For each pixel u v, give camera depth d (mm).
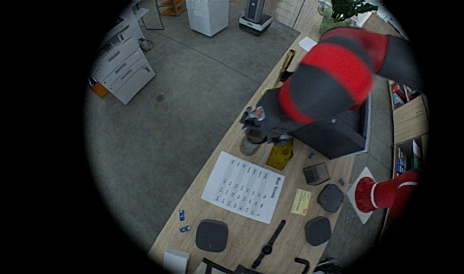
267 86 729
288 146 602
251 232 446
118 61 1026
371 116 2146
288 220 485
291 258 418
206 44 2078
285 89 197
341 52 116
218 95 1729
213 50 2043
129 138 1295
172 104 1566
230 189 499
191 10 1767
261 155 577
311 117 180
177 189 1218
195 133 1485
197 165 1356
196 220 429
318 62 129
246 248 417
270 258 410
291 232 466
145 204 1077
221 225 416
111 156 1160
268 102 203
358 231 1304
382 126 2119
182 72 1776
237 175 526
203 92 1708
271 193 519
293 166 581
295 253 429
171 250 346
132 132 1329
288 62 472
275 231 458
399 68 163
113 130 1275
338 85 128
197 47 2019
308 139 576
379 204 461
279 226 469
